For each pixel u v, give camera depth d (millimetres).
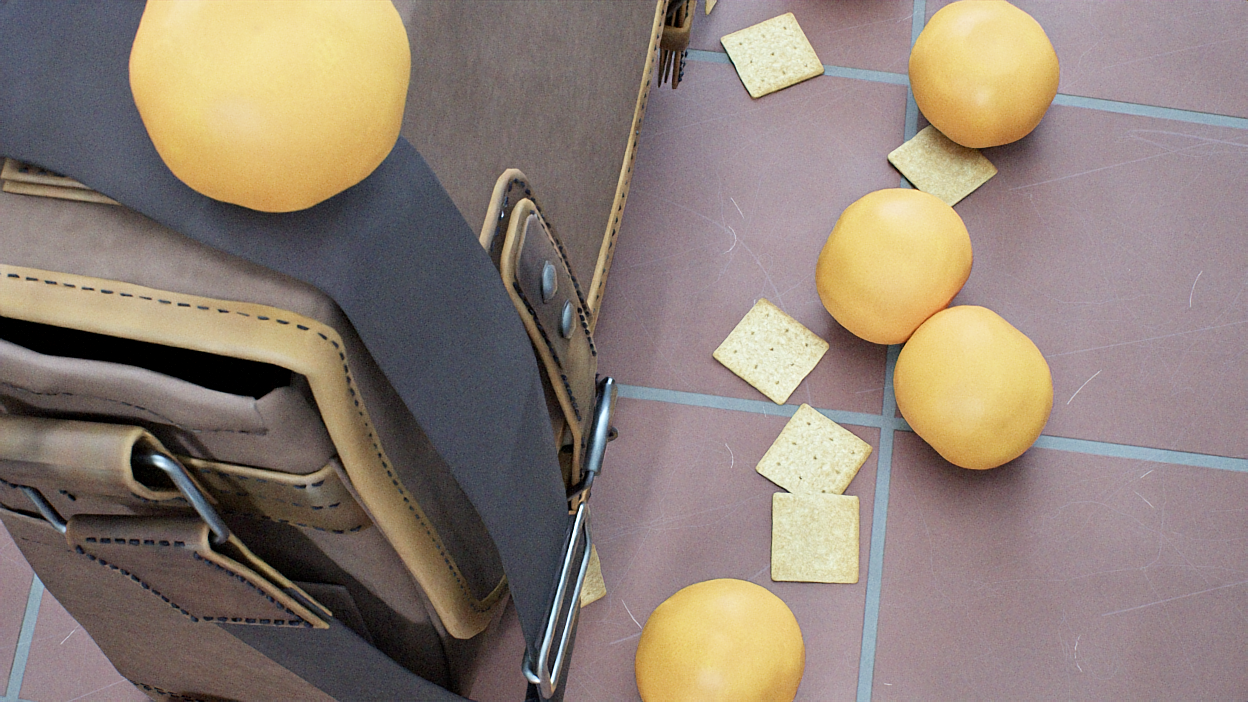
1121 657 738
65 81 456
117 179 453
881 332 756
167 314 450
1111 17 856
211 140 417
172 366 647
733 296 800
